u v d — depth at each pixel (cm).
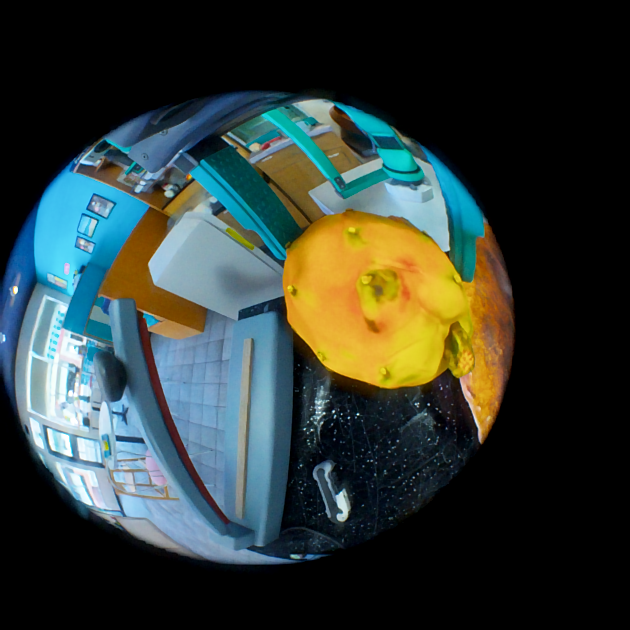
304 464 22.9
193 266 97.4
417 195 30.7
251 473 21.2
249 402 25.5
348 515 14.0
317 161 32.6
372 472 16.7
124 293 145.4
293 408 27.7
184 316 189.5
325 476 19.2
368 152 71.2
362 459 18.5
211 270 103.7
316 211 132.2
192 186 132.6
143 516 182.5
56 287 323.8
